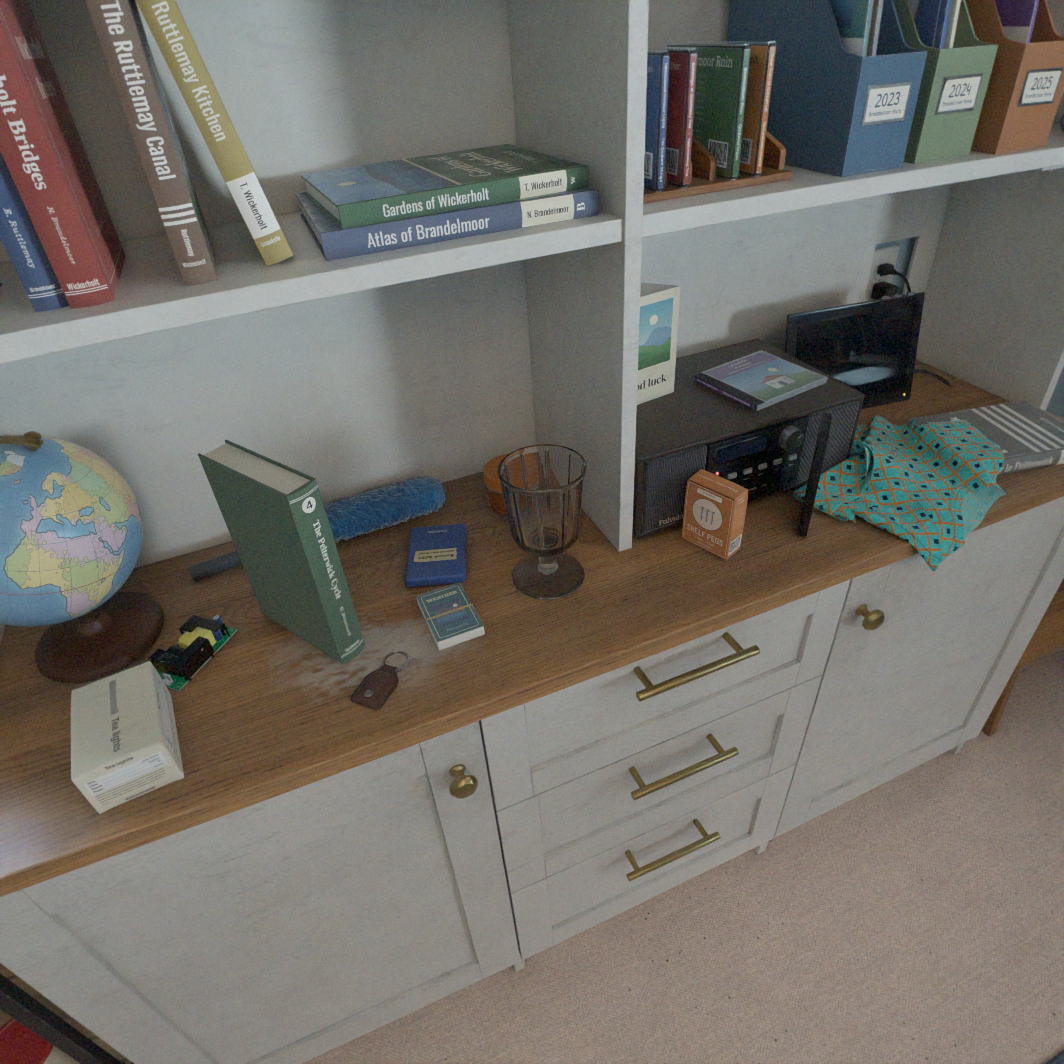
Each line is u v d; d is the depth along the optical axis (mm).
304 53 723
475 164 719
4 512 653
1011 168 830
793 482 985
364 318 902
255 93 726
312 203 714
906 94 737
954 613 1114
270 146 757
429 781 800
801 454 963
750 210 723
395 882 904
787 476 971
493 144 846
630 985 1213
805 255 1121
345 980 998
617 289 725
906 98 739
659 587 864
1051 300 1066
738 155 724
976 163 805
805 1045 1122
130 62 494
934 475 990
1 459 674
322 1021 1041
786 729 1084
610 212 692
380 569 928
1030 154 829
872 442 1063
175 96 700
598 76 640
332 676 782
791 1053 1115
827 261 1146
